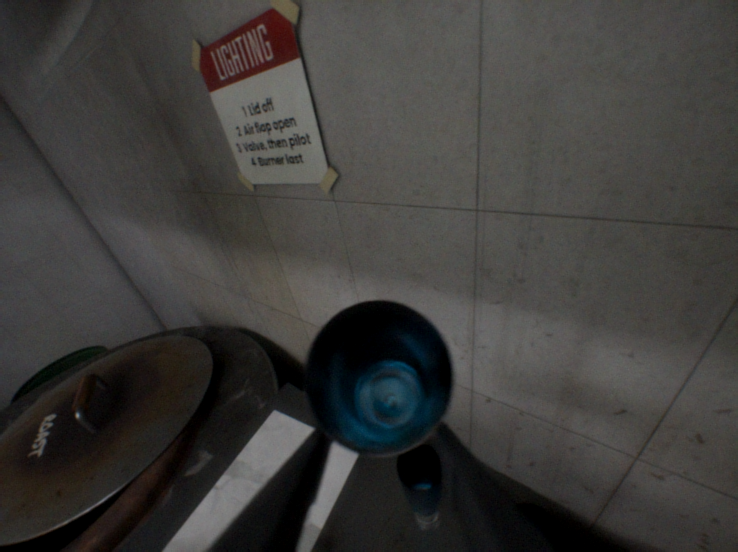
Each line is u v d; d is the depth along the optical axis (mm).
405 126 297
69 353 1546
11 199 1395
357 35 277
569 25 194
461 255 339
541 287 303
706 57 168
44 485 499
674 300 241
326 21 287
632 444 337
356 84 304
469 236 320
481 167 275
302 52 320
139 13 445
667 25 171
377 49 273
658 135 197
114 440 552
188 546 428
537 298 312
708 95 175
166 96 521
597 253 256
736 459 277
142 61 508
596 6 183
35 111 1101
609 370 306
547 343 333
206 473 517
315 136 365
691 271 224
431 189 317
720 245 207
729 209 195
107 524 444
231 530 68
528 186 260
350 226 421
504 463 509
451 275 362
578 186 239
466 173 286
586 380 329
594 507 433
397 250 393
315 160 386
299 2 292
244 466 516
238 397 654
